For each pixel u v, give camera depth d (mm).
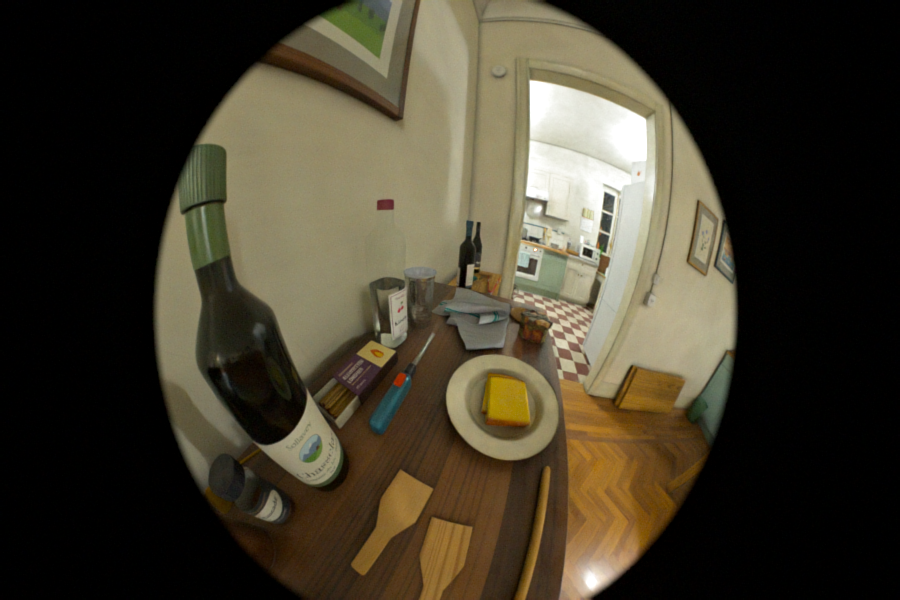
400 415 244
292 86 77
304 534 69
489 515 128
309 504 102
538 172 2476
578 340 1980
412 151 407
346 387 244
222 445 79
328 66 90
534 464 178
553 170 2546
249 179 97
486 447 191
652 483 353
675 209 407
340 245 296
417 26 151
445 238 815
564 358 1678
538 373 304
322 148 182
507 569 70
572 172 2385
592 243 2769
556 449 190
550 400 250
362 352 316
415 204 509
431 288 409
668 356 733
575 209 2678
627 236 1006
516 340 429
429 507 137
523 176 875
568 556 283
